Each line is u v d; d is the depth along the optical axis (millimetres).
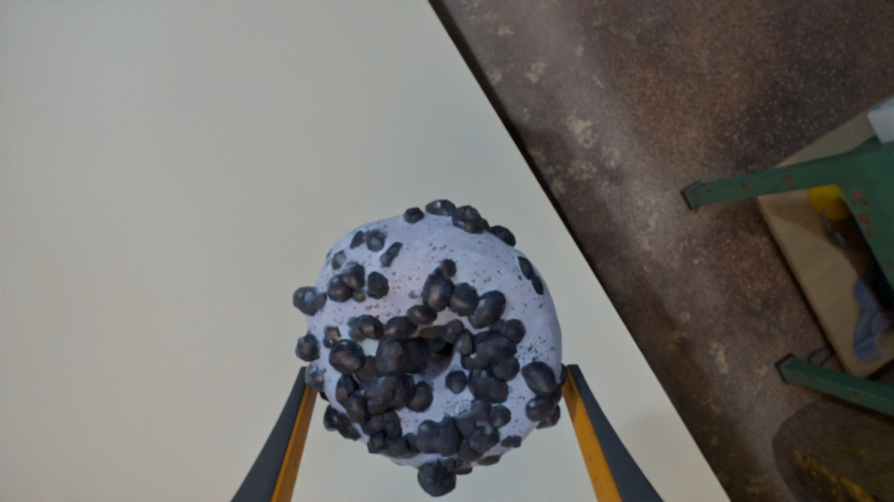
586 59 1130
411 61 363
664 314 1140
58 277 339
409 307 126
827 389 1032
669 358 1139
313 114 356
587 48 1131
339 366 124
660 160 1144
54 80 340
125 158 344
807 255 986
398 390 129
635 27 1142
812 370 1075
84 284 341
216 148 350
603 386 374
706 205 1153
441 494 131
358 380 129
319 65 357
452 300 123
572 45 1127
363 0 361
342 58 359
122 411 342
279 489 110
